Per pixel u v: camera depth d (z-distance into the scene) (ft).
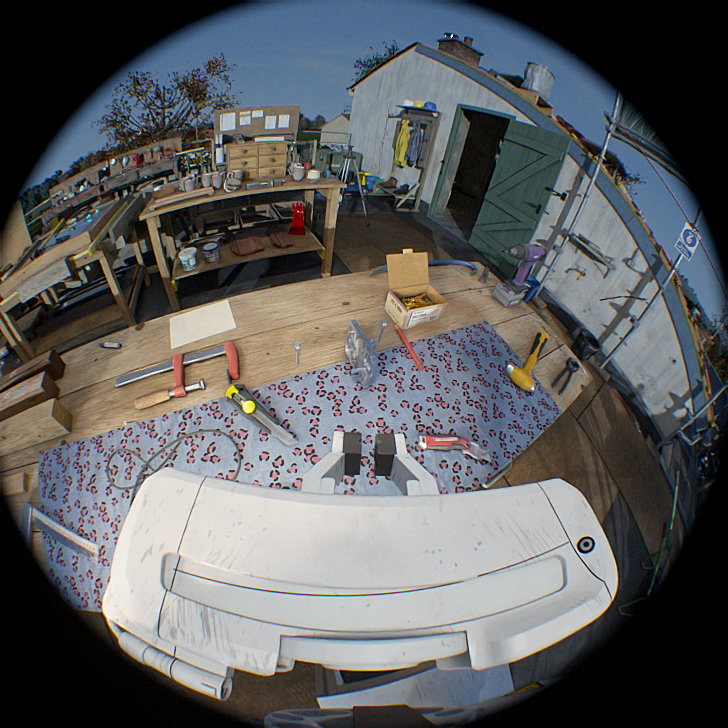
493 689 0.609
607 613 1.967
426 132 9.969
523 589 0.183
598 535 0.196
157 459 1.288
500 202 8.716
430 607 0.186
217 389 1.690
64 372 1.443
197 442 1.425
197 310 2.146
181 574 0.185
